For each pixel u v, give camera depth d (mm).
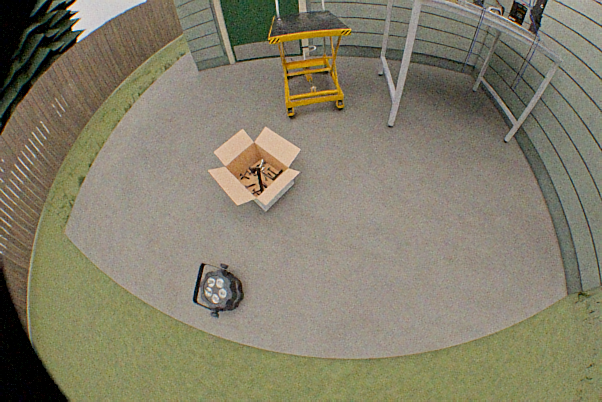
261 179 1045
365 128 1363
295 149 991
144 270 727
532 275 774
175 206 981
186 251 840
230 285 693
